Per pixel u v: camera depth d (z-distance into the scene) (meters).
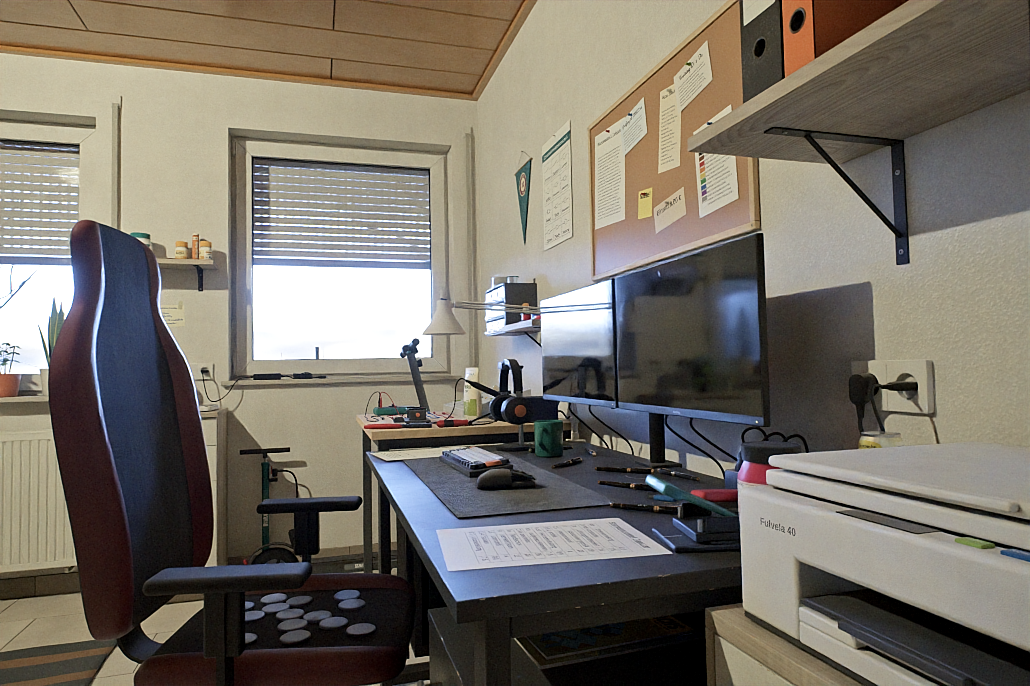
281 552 2.872
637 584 0.766
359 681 1.129
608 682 0.888
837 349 1.143
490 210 3.403
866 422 1.084
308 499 1.654
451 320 2.030
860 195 0.993
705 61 1.505
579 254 2.258
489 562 0.839
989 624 0.465
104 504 1.126
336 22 2.846
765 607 0.698
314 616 1.339
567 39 2.352
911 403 0.988
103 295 1.257
